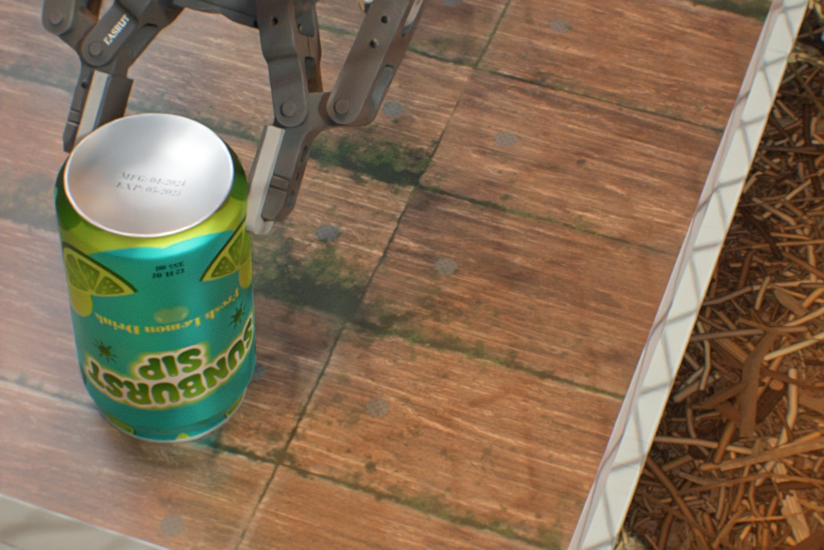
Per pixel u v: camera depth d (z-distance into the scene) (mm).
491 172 895
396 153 902
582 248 868
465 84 930
